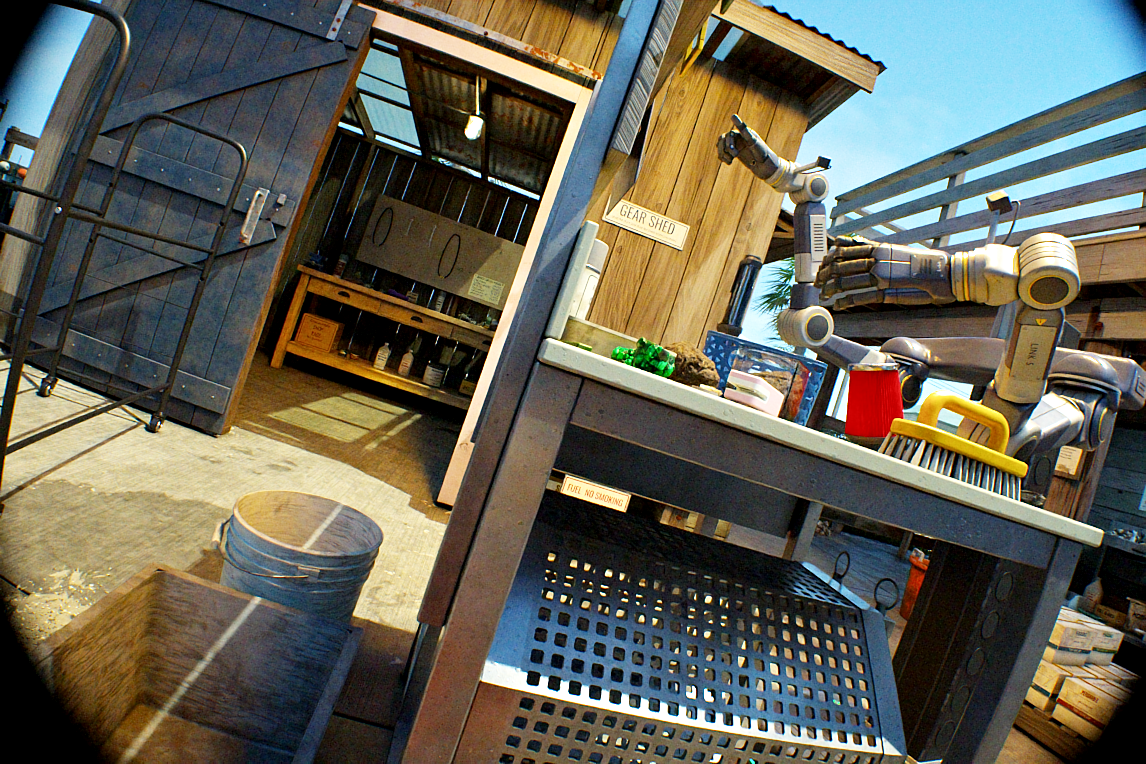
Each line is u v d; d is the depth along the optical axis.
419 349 5.331
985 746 0.520
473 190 5.384
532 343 0.461
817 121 3.173
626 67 0.469
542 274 0.461
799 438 0.463
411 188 5.291
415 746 0.426
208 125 2.342
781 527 1.019
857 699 0.574
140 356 2.300
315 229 5.157
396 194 5.270
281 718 0.907
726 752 0.509
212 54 2.334
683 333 2.764
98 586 1.116
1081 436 0.843
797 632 0.609
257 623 0.910
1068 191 3.060
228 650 0.896
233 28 2.346
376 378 4.658
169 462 1.937
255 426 2.774
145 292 2.313
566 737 0.484
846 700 0.570
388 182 5.256
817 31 2.522
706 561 0.663
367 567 1.097
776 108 2.823
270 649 0.911
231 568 0.986
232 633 0.900
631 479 0.972
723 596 0.609
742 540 4.113
